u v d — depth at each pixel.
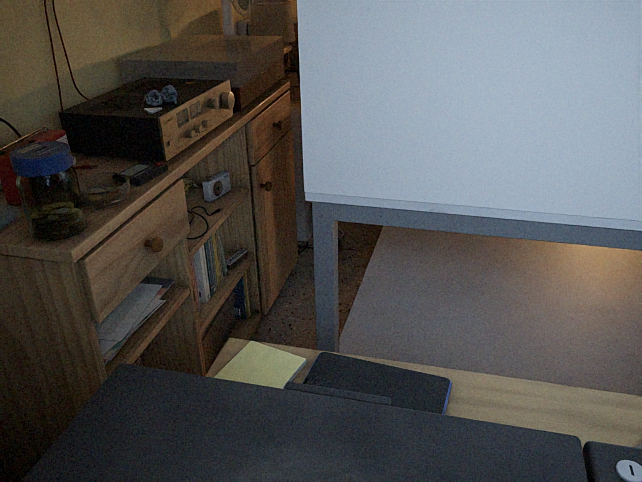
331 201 1.114
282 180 1.955
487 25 0.899
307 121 1.048
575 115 0.924
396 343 1.512
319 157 1.073
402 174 1.045
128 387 0.437
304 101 1.032
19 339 1.067
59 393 1.109
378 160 1.045
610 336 1.517
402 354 1.473
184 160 1.288
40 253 0.943
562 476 0.358
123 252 1.064
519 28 0.889
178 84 1.499
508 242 1.980
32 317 1.032
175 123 1.274
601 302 1.654
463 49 0.924
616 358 1.439
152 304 1.281
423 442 0.384
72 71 1.529
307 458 0.375
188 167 1.292
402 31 0.936
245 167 1.685
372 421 0.401
